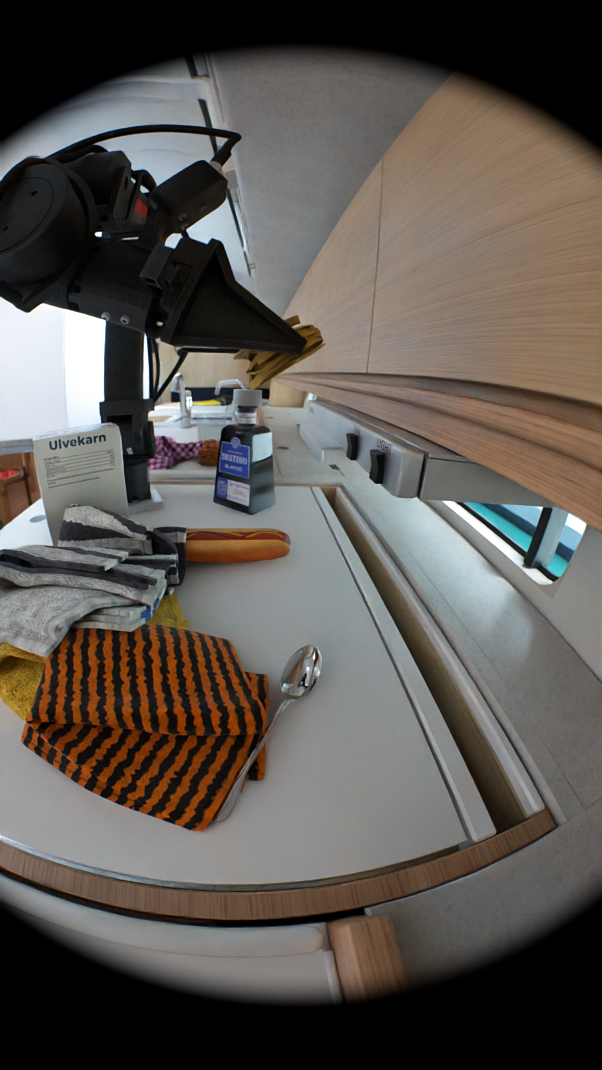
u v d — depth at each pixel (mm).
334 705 210
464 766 160
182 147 525
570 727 167
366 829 128
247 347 172
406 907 80
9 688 151
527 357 125
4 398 967
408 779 157
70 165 96
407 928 68
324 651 259
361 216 324
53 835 93
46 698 139
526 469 139
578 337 92
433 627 289
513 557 373
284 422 1373
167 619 252
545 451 126
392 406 299
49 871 72
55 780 124
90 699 150
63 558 226
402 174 198
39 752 129
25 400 993
